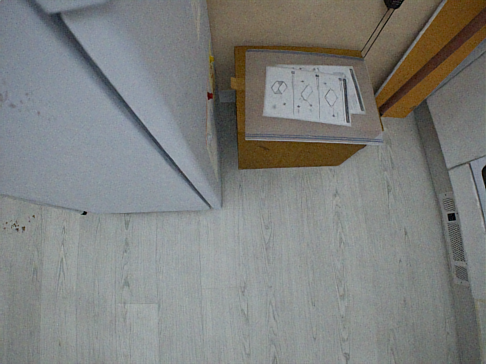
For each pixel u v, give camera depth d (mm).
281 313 903
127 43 139
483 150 751
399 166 1092
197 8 418
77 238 935
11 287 859
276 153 864
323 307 914
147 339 850
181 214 987
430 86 919
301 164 1018
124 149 304
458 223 923
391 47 788
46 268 893
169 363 831
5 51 121
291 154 882
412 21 664
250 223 991
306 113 701
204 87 525
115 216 969
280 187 1036
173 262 935
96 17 114
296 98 712
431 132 1065
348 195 1041
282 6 632
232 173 1043
